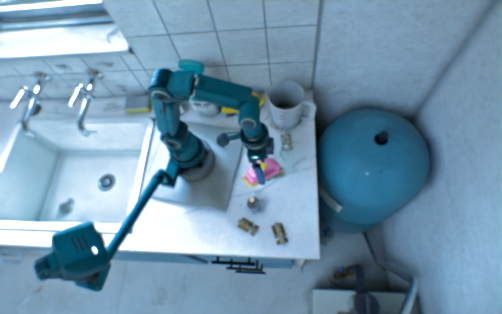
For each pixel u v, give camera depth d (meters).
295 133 1.056
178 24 0.876
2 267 1.918
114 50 0.974
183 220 0.976
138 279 1.778
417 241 1.227
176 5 0.816
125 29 0.903
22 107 1.277
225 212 0.970
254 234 0.926
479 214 0.825
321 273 1.664
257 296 1.657
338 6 0.800
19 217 1.220
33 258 1.917
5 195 1.162
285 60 0.989
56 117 1.229
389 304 1.216
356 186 0.994
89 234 0.512
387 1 0.778
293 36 0.894
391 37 0.885
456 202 0.939
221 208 0.962
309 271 1.676
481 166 0.816
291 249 0.896
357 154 0.978
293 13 0.820
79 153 1.437
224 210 0.959
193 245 0.939
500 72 0.742
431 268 1.105
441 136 1.032
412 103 1.176
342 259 1.679
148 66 1.052
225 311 1.646
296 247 0.896
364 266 1.650
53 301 1.788
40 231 1.026
